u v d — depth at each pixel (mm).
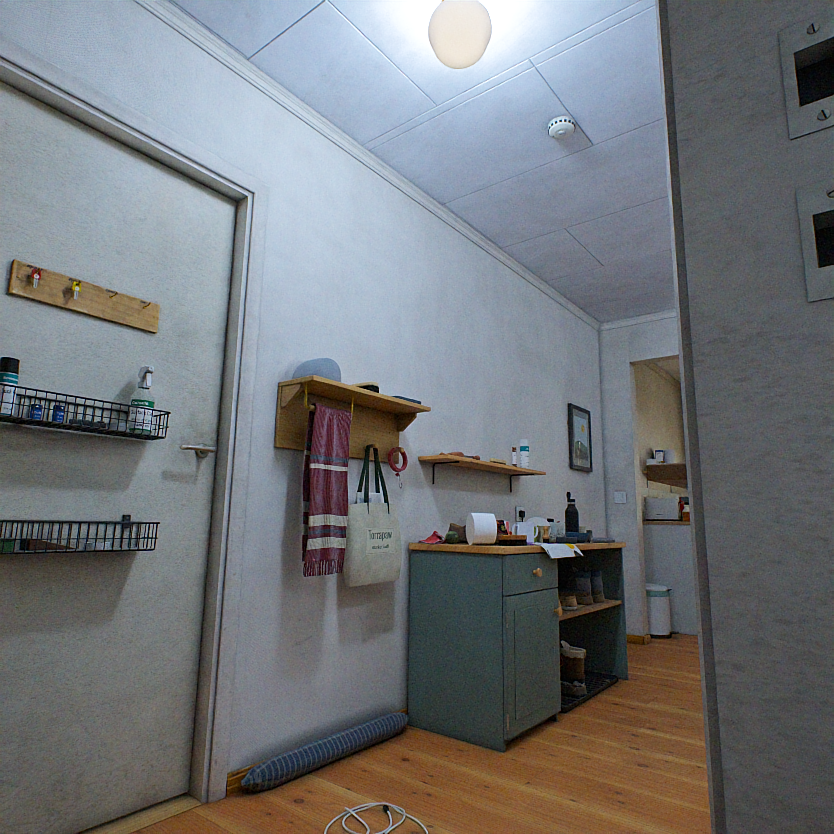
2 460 1461
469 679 2276
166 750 1712
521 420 3546
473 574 2338
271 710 1936
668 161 357
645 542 4906
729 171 315
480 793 1815
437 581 2439
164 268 1860
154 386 1795
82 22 1667
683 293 338
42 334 1562
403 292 2738
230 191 2048
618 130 2428
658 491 5612
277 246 2157
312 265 2289
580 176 2751
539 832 1591
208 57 1998
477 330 3239
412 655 2458
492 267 3449
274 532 2018
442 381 2919
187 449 1797
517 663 2244
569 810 1717
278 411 2065
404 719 2326
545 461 3751
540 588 2463
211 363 1961
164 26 1875
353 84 2200
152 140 1802
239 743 1831
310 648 2091
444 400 2916
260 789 1784
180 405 1857
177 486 1821
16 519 1473
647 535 4905
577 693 2844
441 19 1725
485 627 2269
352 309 2446
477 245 3334
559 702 2496
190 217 1953
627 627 4263
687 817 1688
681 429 6576
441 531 2786
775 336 289
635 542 4322
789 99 301
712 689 298
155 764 1683
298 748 1938
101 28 1709
